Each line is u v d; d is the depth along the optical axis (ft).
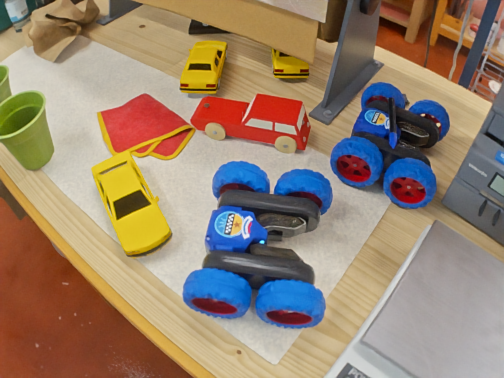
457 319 1.234
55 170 2.018
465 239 1.438
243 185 1.766
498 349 1.146
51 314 4.430
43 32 2.740
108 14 3.148
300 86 2.471
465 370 1.113
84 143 2.140
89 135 2.190
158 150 2.093
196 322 1.544
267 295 1.373
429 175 1.683
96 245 1.756
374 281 1.654
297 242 1.762
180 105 2.340
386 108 2.022
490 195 1.601
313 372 1.416
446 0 7.274
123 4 3.116
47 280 4.723
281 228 1.613
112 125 2.197
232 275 1.401
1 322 4.283
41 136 1.896
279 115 1.971
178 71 2.578
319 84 2.488
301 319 1.490
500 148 1.555
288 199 1.642
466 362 1.131
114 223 1.668
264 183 1.712
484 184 1.599
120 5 3.096
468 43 7.650
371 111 1.980
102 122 2.228
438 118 1.978
